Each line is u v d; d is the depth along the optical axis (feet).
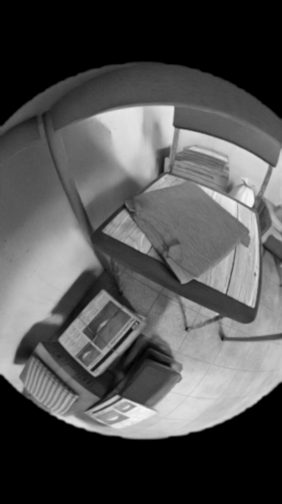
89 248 1.689
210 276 0.646
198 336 1.639
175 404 0.865
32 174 0.573
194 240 0.742
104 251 0.823
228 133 0.641
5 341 0.517
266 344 1.209
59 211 1.009
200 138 1.768
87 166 1.004
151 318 1.855
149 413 0.592
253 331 1.489
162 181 1.192
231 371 1.113
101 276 2.249
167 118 1.412
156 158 1.962
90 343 1.050
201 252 0.694
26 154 0.417
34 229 0.832
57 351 0.968
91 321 1.195
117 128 0.945
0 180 0.333
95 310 1.268
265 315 1.606
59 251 1.220
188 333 1.685
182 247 0.723
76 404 0.408
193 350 1.509
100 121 0.729
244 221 0.900
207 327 1.708
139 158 1.595
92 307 1.285
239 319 0.538
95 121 0.691
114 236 0.799
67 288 1.571
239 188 1.675
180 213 0.879
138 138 1.302
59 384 0.523
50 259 1.137
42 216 0.859
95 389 0.692
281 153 0.738
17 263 0.751
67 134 0.594
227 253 0.684
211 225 0.813
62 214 1.058
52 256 1.150
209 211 0.899
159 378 0.854
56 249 1.170
